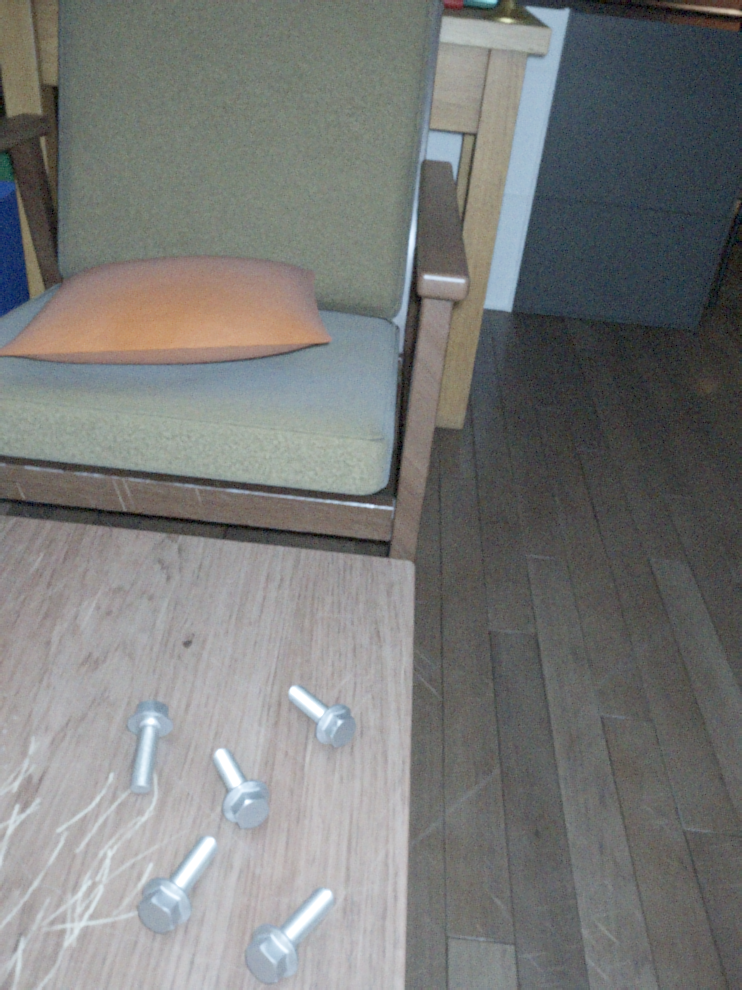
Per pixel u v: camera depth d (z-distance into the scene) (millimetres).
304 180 1364
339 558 688
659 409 2009
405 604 649
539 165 2226
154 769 504
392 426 1023
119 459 989
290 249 1387
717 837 1040
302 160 1358
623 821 1047
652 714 1198
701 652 1316
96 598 622
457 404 1804
